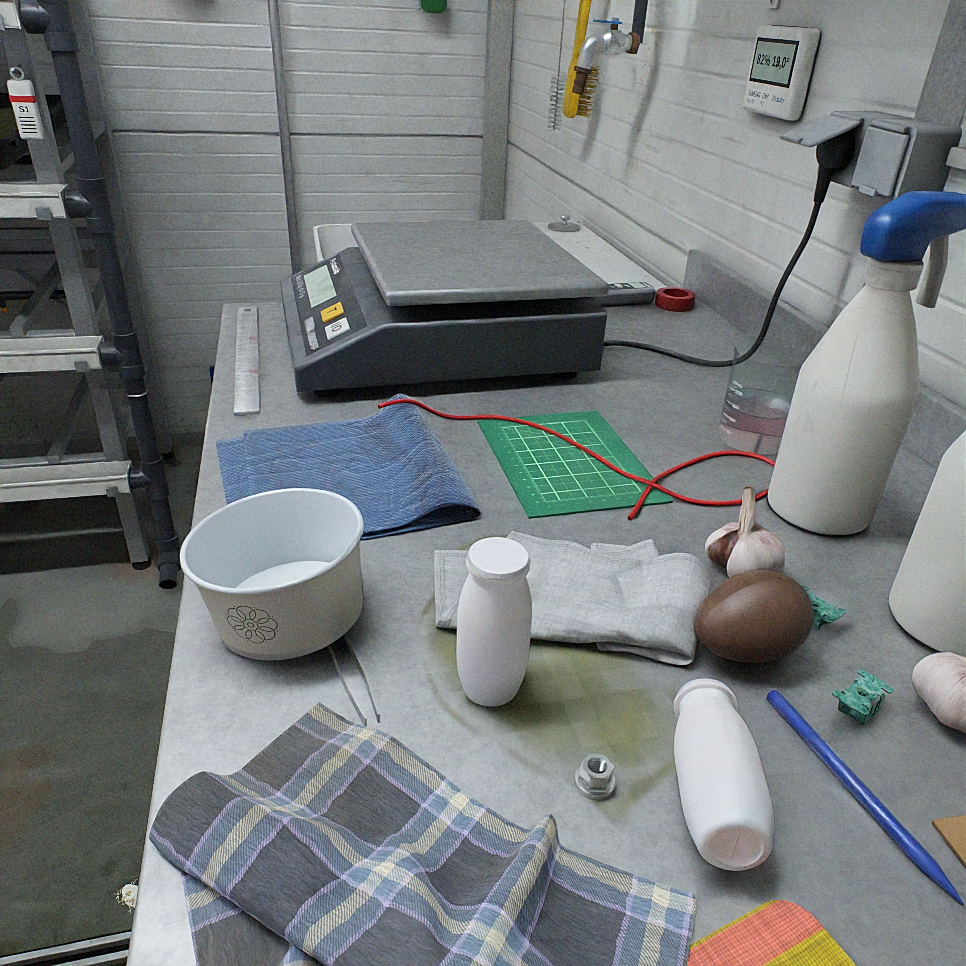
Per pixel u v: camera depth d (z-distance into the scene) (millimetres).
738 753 399
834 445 608
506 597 432
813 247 937
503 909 347
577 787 427
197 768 432
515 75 2044
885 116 780
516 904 352
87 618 1804
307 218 2230
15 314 2186
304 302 934
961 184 728
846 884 390
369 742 440
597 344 873
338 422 774
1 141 1411
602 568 593
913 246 553
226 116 2054
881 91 813
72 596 1866
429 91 2133
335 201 2224
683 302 1117
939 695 466
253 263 2260
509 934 340
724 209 1121
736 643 491
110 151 1966
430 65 2101
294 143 2123
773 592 492
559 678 500
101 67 1939
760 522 665
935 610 524
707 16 1123
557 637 519
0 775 1441
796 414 630
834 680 510
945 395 764
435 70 2110
